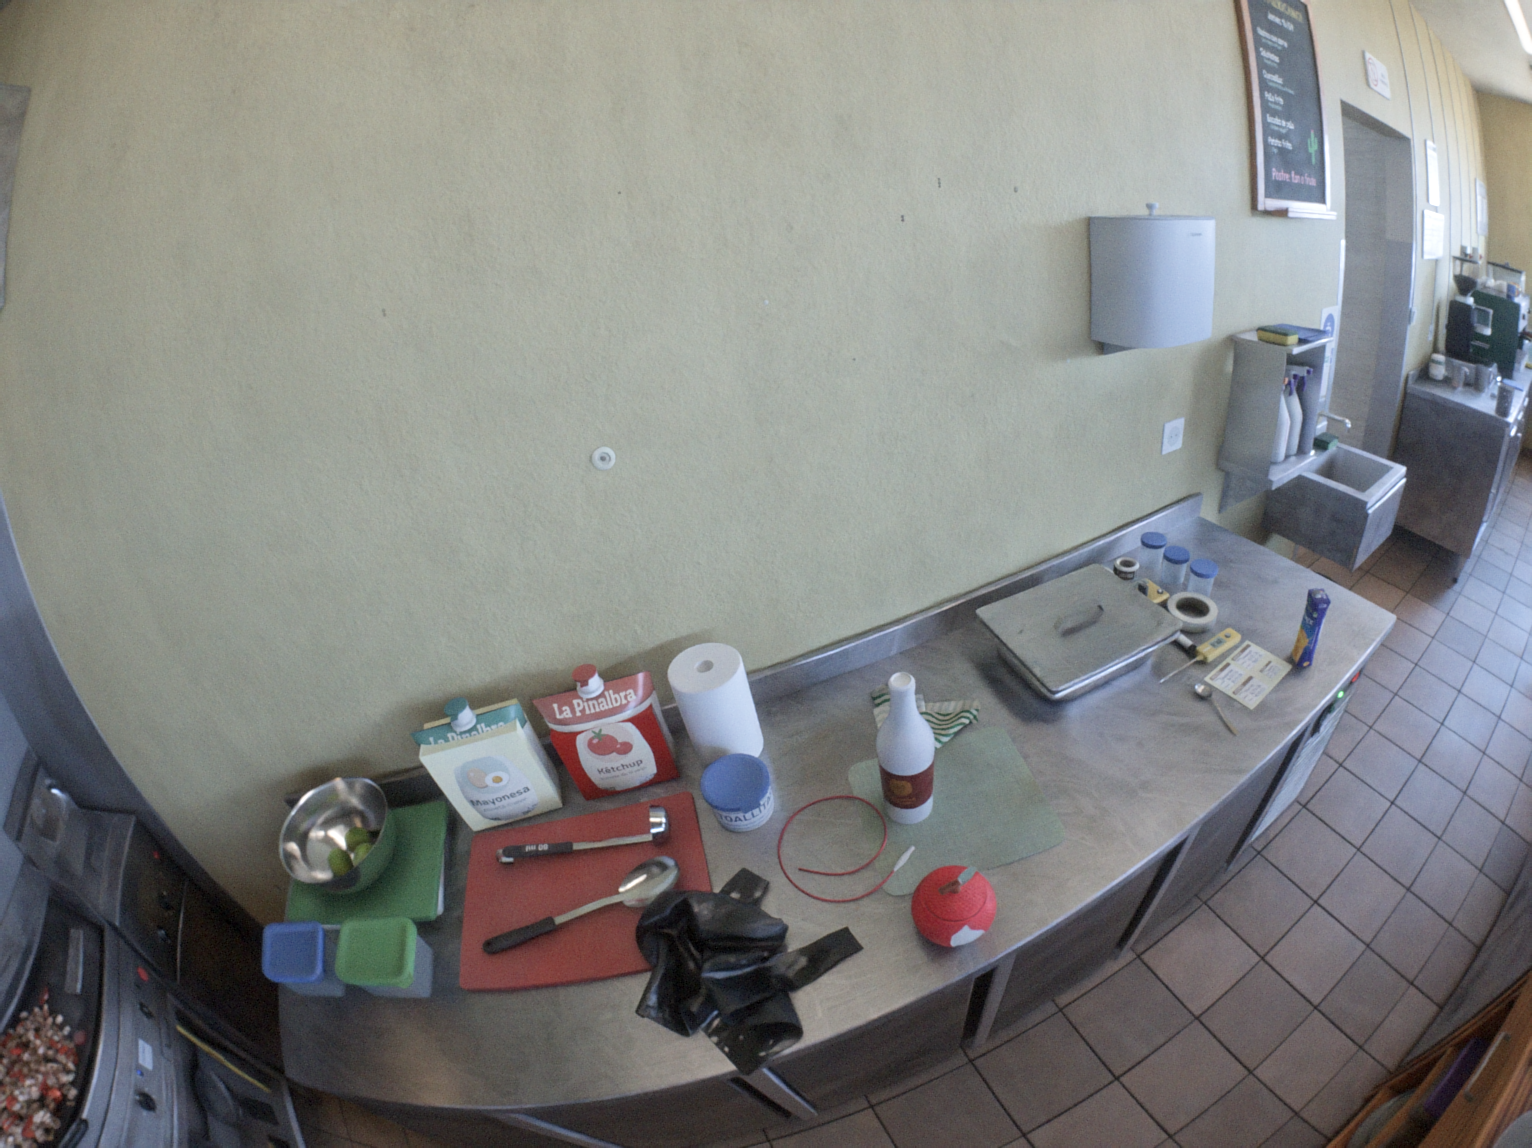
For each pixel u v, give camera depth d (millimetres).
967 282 1004
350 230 618
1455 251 2185
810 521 1041
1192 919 1164
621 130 719
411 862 731
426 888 689
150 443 548
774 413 949
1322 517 1510
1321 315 1544
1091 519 1342
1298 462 1398
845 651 1138
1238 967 982
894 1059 746
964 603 1221
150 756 622
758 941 637
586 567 909
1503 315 1949
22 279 266
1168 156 1090
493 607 867
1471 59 1654
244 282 568
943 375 1047
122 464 525
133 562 565
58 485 440
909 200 913
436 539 798
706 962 582
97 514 508
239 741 725
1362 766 1390
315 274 614
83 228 363
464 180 661
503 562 852
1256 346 1291
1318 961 883
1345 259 2449
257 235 557
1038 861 724
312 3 465
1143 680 1009
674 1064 495
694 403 893
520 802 845
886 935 657
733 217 821
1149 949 1125
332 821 745
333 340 653
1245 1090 631
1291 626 1040
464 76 610
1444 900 788
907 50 821
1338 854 1155
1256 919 1090
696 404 895
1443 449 1975
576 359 803
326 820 738
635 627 978
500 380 769
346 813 768
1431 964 619
